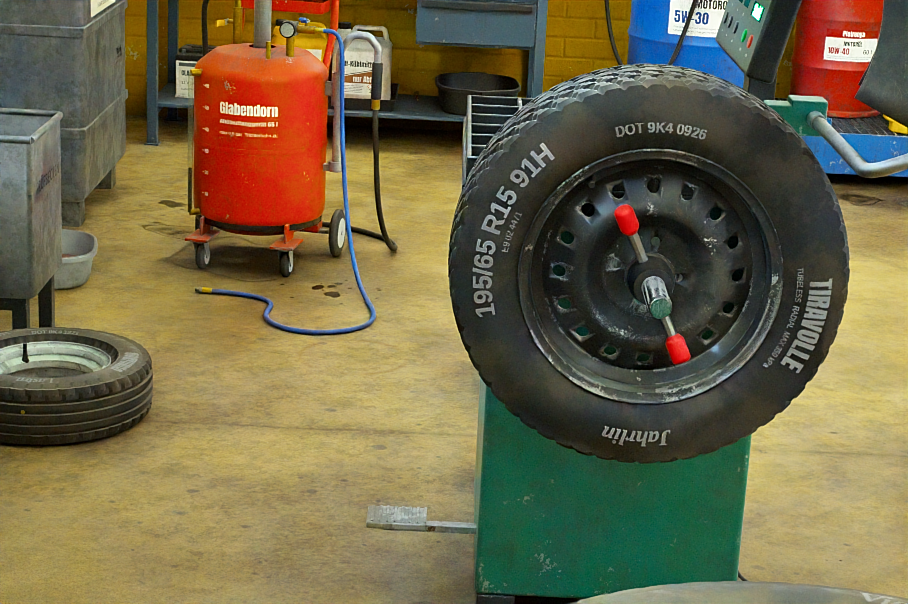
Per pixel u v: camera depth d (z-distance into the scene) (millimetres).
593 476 3258
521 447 3243
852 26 7114
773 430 4363
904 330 5215
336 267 5563
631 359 2917
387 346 4840
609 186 2841
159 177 6609
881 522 3852
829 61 7169
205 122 5346
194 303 5130
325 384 4524
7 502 3729
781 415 4468
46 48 5652
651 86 2755
